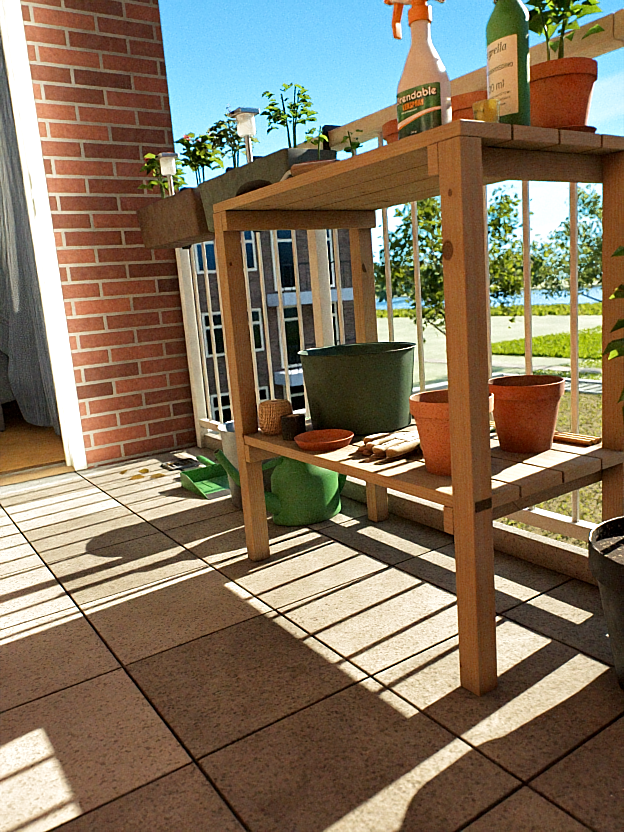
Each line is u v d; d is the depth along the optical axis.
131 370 2.613
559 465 1.063
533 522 1.378
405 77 0.953
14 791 0.860
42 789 0.860
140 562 1.590
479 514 0.933
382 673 1.057
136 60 2.495
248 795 0.821
